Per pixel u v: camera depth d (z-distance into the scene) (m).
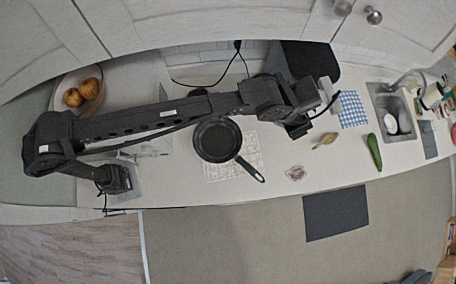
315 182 0.774
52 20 0.175
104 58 0.306
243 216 1.604
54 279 1.354
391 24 0.242
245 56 0.803
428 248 1.416
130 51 0.307
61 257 1.442
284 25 0.285
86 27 0.222
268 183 0.774
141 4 0.221
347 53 0.768
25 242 1.427
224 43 0.712
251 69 0.868
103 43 0.269
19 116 0.434
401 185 1.650
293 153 0.803
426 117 0.867
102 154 0.674
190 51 0.737
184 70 0.826
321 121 0.840
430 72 0.776
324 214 1.594
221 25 0.281
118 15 0.222
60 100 0.507
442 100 0.890
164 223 1.583
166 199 0.756
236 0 0.240
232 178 0.778
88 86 0.490
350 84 0.895
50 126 0.224
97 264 1.460
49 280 1.337
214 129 0.818
